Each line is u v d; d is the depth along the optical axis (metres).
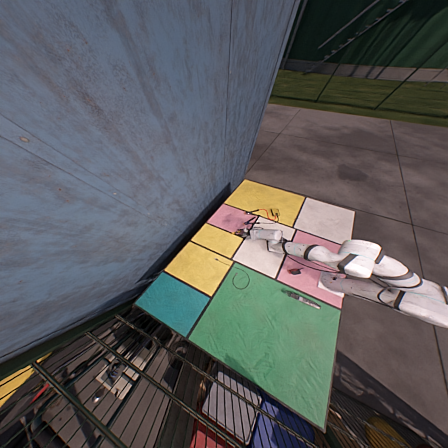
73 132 0.263
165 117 0.412
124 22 0.240
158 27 0.283
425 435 0.940
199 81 0.444
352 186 2.400
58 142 0.254
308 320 0.696
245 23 0.471
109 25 0.228
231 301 0.743
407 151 3.077
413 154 3.006
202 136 0.626
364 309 1.358
